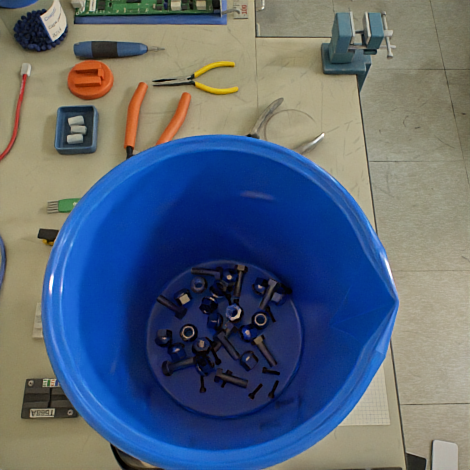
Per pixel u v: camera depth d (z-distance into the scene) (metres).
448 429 1.380
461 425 1.385
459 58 1.880
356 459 0.542
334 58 0.720
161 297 0.586
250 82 0.731
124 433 0.302
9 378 0.565
